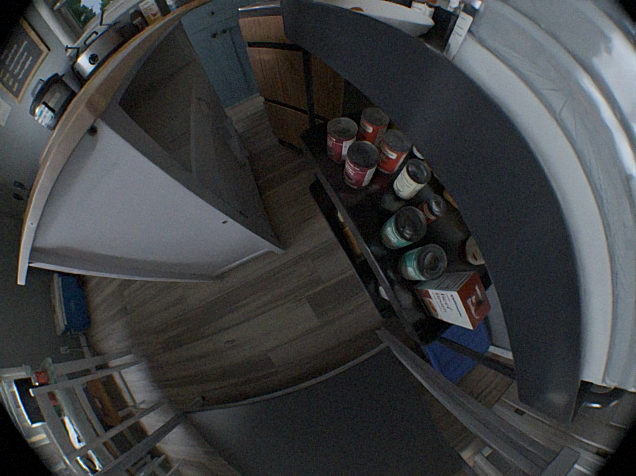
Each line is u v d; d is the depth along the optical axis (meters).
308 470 0.363
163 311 0.795
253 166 1.030
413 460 0.354
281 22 0.305
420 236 0.355
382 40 0.082
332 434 0.456
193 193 0.231
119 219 0.187
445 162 0.105
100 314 0.715
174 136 0.271
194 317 0.801
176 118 0.287
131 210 0.196
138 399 0.533
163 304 0.807
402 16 0.158
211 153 0.368
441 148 0.102
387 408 0.493
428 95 0.086
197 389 0.666
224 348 0.763
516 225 0.068
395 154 0.417
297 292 0.854
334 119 0.431
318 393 0.525
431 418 0.451
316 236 0.923
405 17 0.156
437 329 0.357
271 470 0.349
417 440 0.410
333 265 0.887
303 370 0.746
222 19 0.473
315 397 0.519
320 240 0.918
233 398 0.672
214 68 0.742
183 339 0.758
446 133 0.091
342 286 0.861
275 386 0.713
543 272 0.052
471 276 0.254
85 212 0.119
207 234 0.420
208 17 0.418
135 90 0.318
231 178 0.478
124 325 0.729
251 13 0.290
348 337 0.795
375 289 0.733
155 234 0.289
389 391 0.519
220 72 0.792
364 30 0.086
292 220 0.944
